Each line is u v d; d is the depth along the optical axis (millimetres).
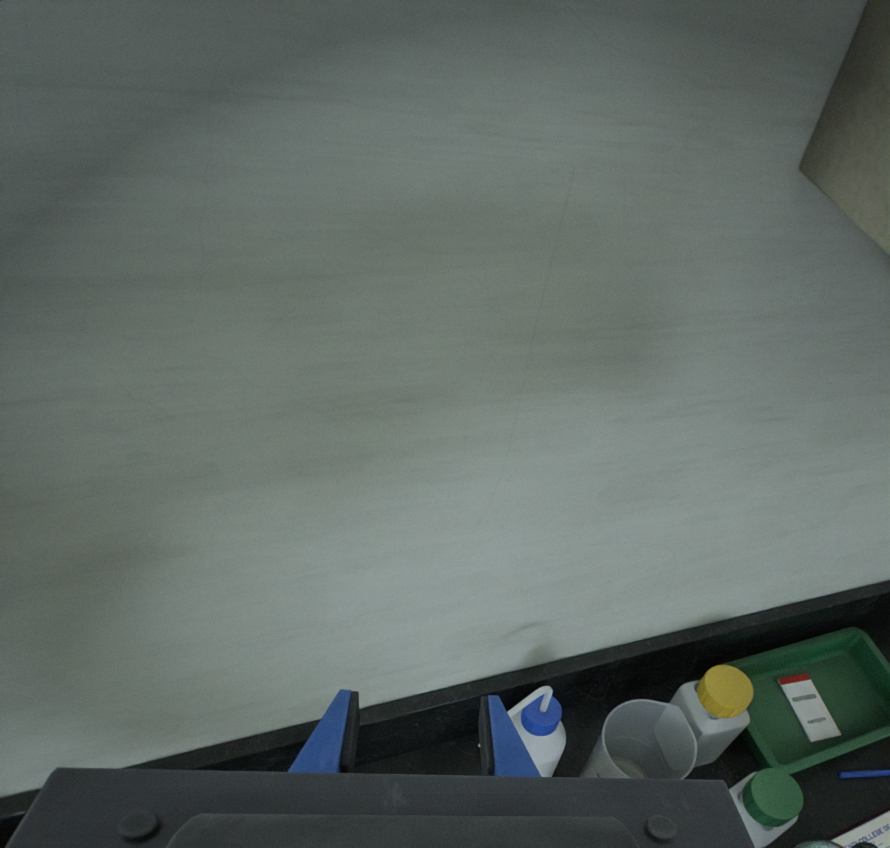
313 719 582
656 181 301
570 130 270
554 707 577
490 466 411
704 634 715
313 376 317
